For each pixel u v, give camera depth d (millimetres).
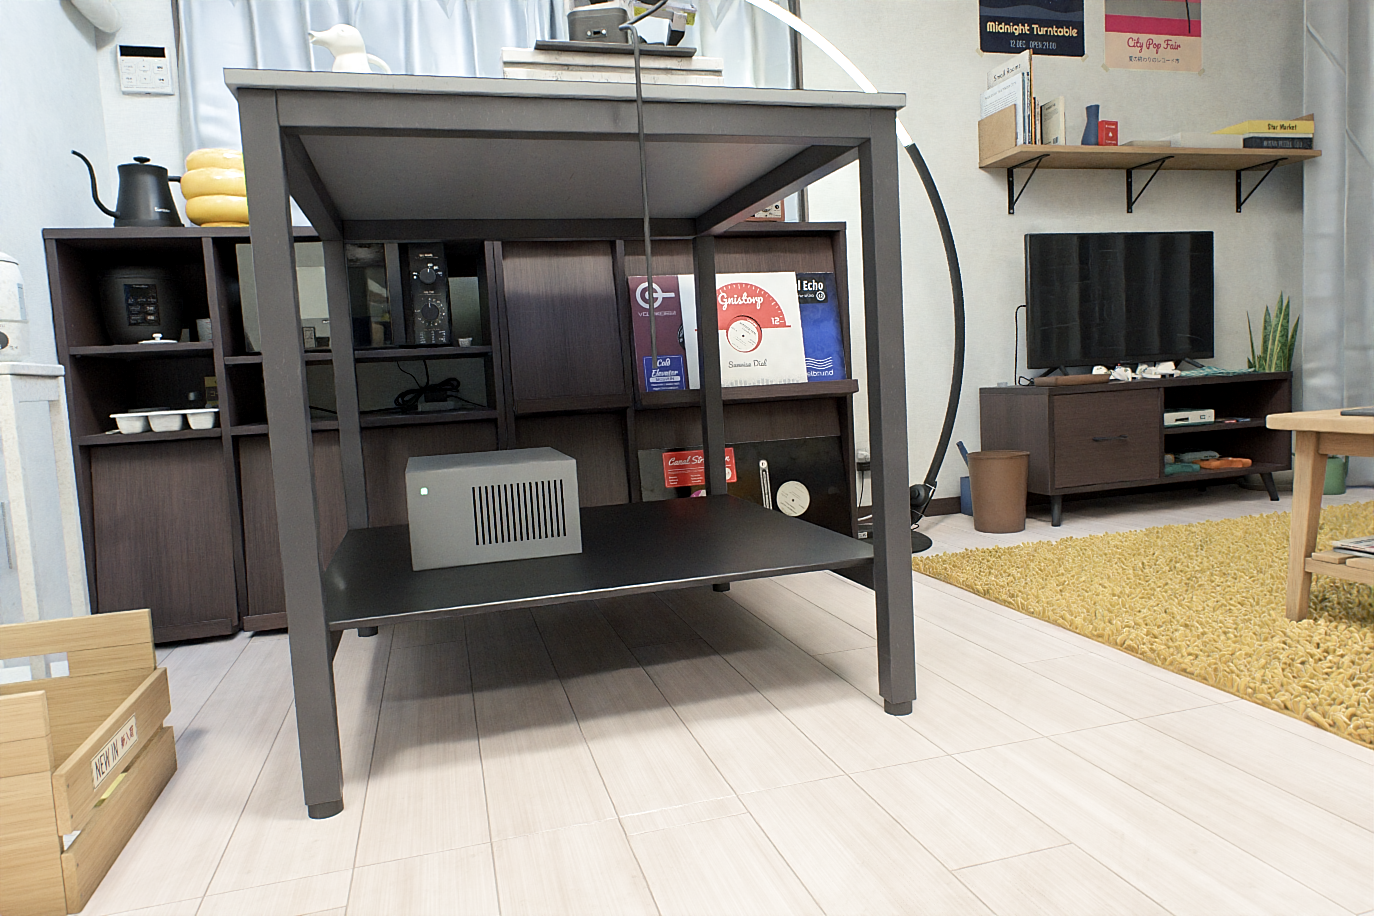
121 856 1039
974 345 3005
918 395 2960
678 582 1255
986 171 2972
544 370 2145
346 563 1512
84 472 1910
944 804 1054
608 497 2229
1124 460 2730
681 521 1752
